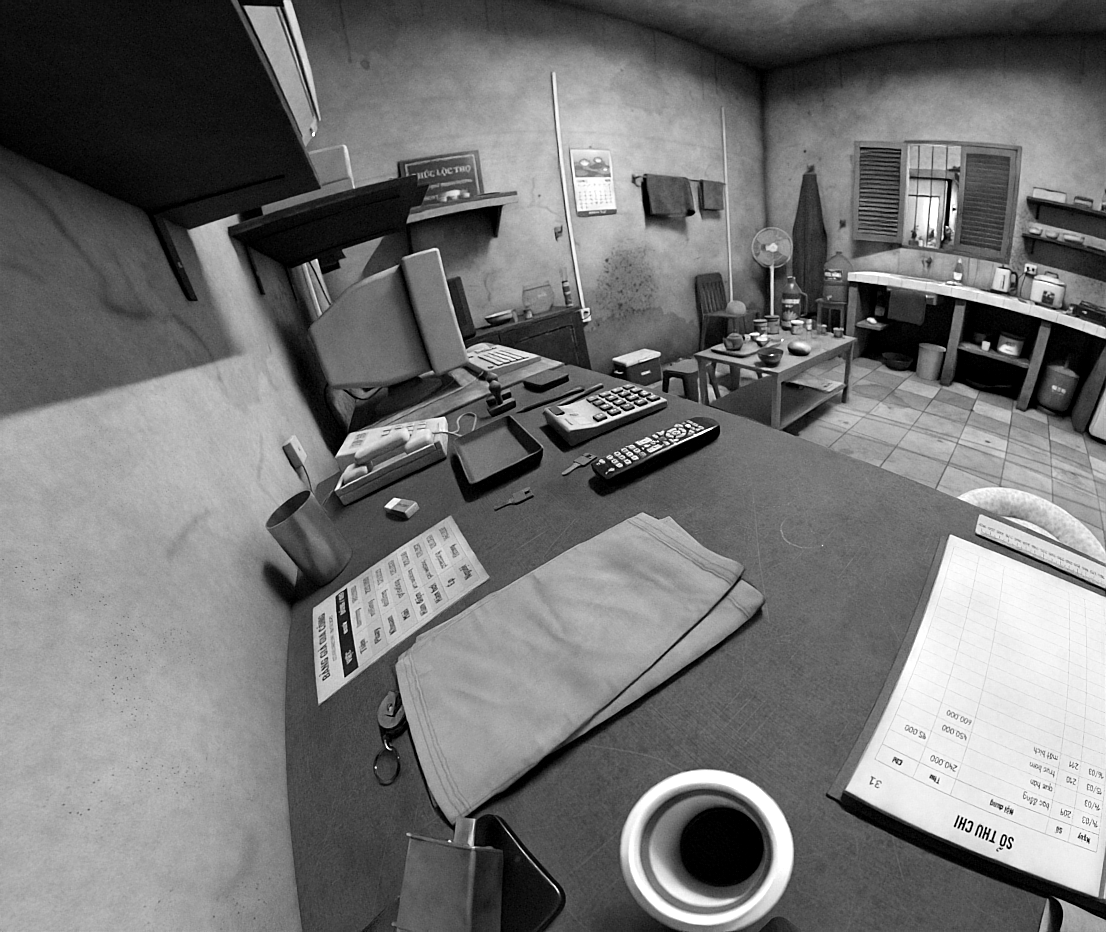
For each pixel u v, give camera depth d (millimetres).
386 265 1287
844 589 276
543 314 1884
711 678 222
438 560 308
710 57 1952
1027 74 1185
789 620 257
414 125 999
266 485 276
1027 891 87
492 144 1374
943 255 2476
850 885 115
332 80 570
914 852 123
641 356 2643
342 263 1091
